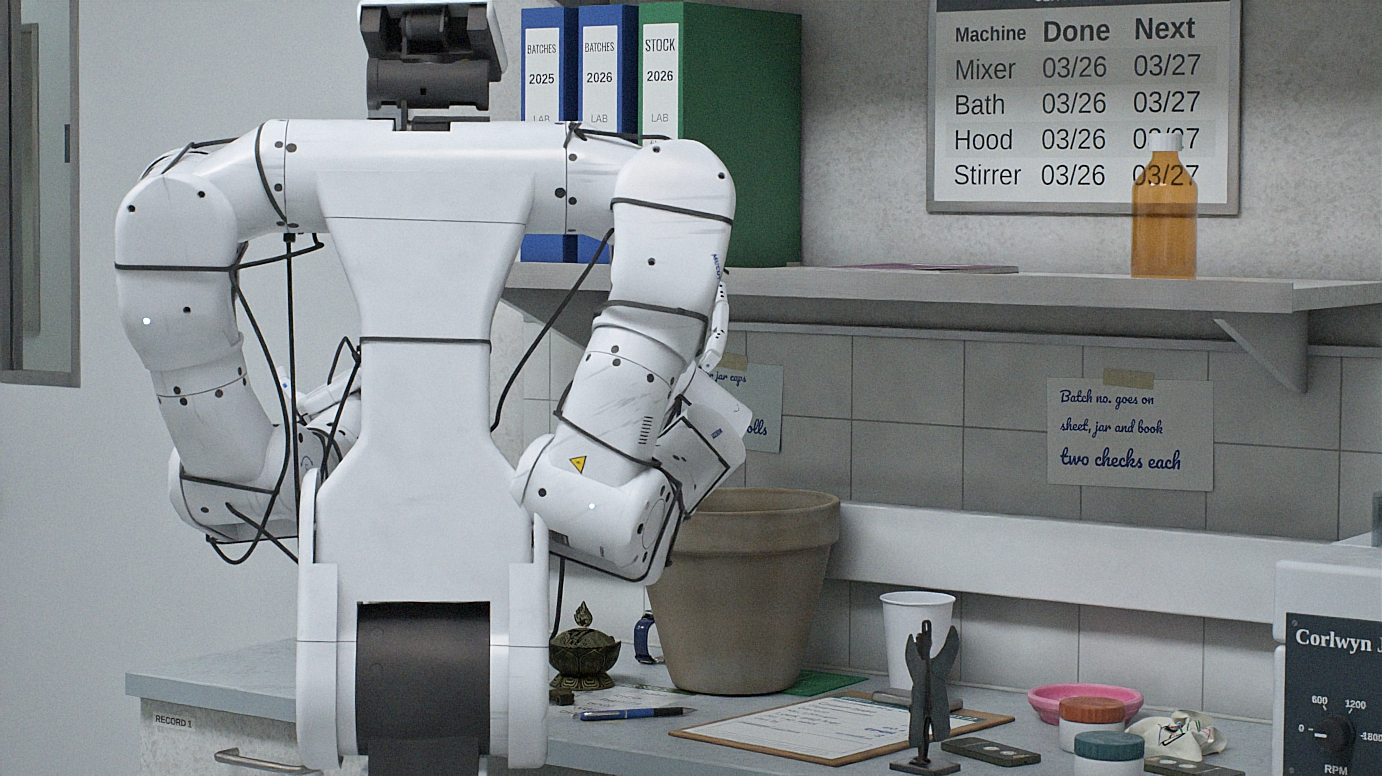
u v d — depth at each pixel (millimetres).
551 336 3365
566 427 2302
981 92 3001
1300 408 2798
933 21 3033
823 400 3136
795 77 3120
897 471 3082
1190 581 2836
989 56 2994
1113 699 2711
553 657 3003
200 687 3033
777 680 2973
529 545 2308
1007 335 2990
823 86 3129
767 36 3066
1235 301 2554
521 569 2292
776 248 3099
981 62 3000
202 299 2319
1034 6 2959
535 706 2271
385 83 2354
